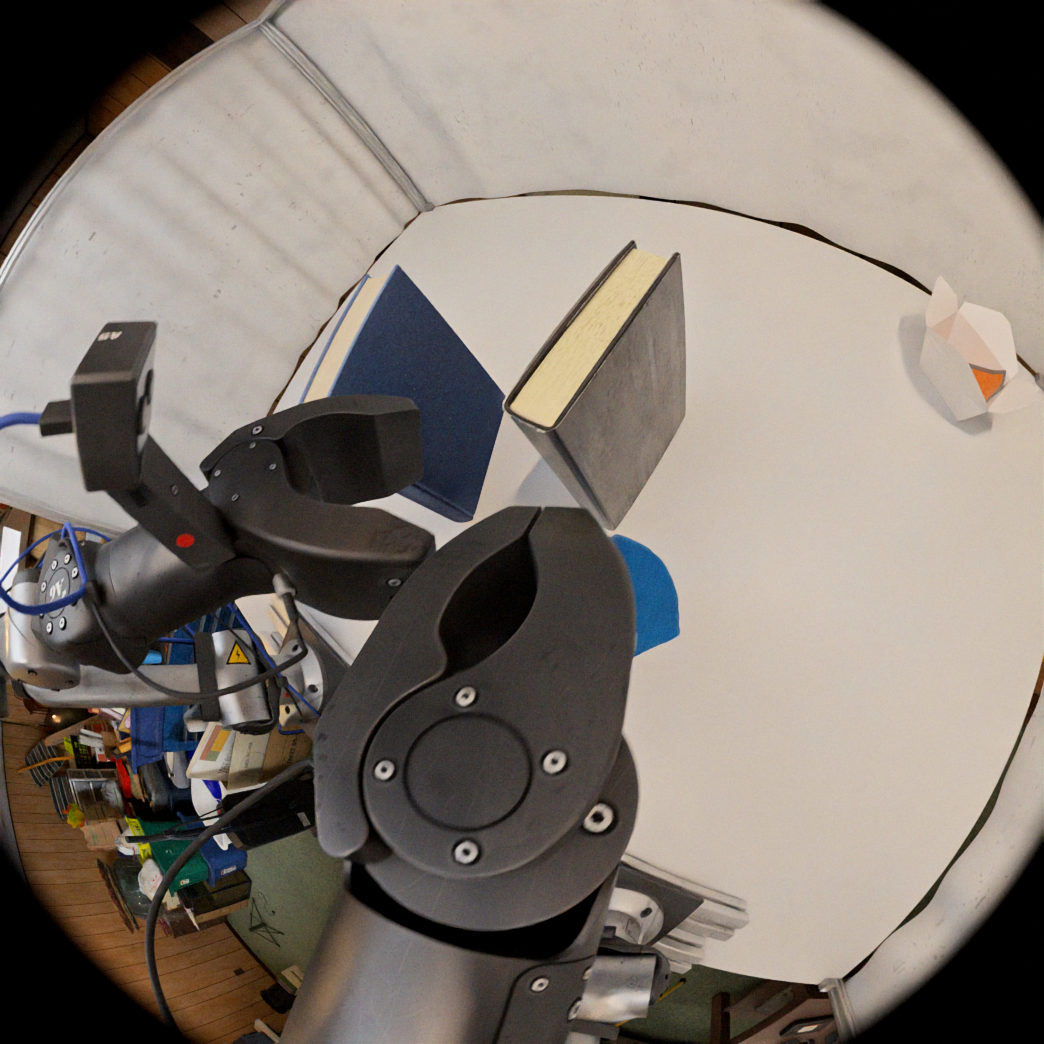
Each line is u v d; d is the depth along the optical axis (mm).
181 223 316
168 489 100
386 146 506
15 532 407
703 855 259
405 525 158
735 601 320
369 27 166
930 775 170
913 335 268
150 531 98
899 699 221
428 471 349
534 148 459
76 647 93
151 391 81
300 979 1076
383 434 203
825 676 266
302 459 175
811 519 305
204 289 443
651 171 413
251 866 1564
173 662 1053
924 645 220
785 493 320
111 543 123
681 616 336
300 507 145
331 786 58
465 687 75
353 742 66
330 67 255
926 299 256
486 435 431
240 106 225
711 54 143
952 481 231
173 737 1068
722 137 280
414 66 275
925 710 200
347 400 189
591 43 192
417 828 51
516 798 55
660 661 333
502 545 116
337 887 1298
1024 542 157
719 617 322
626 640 79
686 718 310
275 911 1406
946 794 146
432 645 85
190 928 1093
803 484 314
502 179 558
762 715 283
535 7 138
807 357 332
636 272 191
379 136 474
